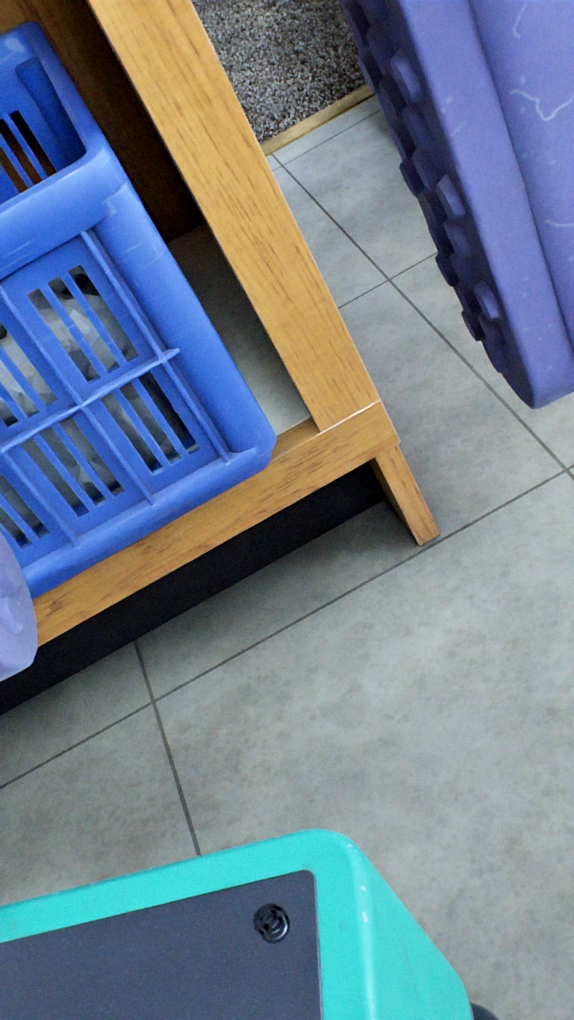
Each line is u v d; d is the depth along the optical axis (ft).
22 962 1.035
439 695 2.045
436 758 1.954
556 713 1.920
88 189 1.570
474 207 0.206
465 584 2.205
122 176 1.607
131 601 2.409
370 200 3.435
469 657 2.077
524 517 2.266
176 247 2.743
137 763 2.224
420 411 2.632
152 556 2.040
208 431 1.869
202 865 1.033
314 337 1.878
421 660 2.118
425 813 1.888
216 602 2.457
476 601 2.164
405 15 0.178
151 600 2.425
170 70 1.553
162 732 2.255
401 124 0.229
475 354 2.699
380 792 1.952
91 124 1.653
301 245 1.772
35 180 2.636
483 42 0.183
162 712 2.293
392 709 2.065
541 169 0.202
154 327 1.747
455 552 2.275
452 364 2.707
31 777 2.314
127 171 2.685
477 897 1.749
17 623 0.268
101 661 2.474
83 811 2.194
